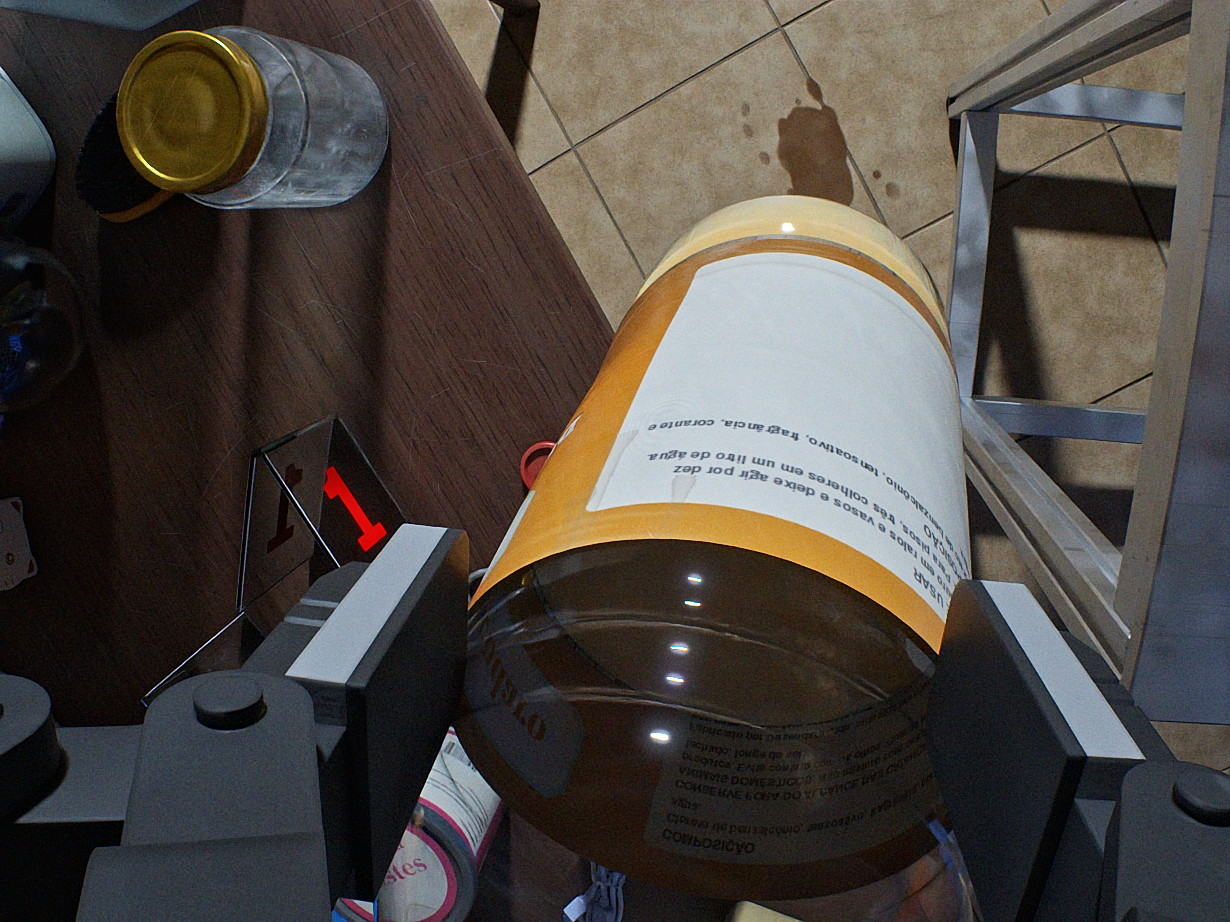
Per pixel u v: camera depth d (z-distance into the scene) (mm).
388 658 81
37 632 618
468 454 530
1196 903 54
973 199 1041
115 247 535
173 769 61
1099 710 78
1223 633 448
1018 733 83
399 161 495
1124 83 1098
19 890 62
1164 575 447
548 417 517
